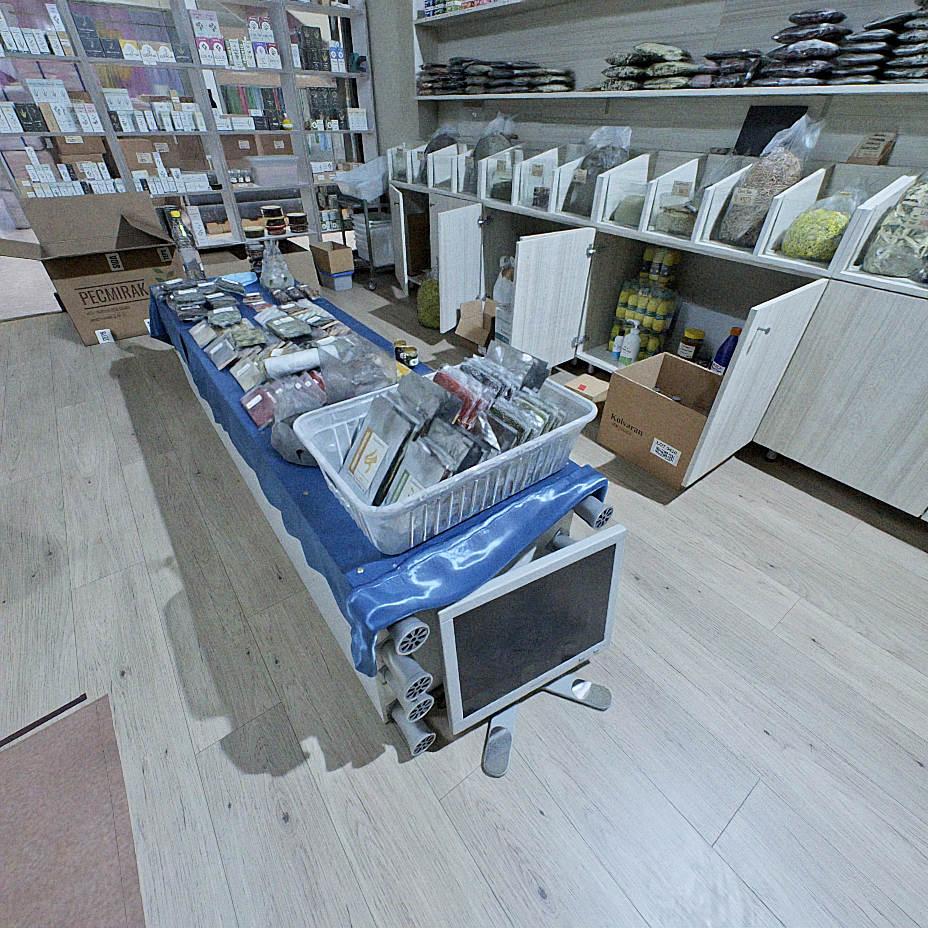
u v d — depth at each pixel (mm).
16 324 2969
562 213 2195
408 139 3294
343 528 868
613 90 2006
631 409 1783
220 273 2778
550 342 2220
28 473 1768
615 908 820
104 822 908
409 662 850
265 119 3118
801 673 1171
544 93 2249
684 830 910
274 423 1140
